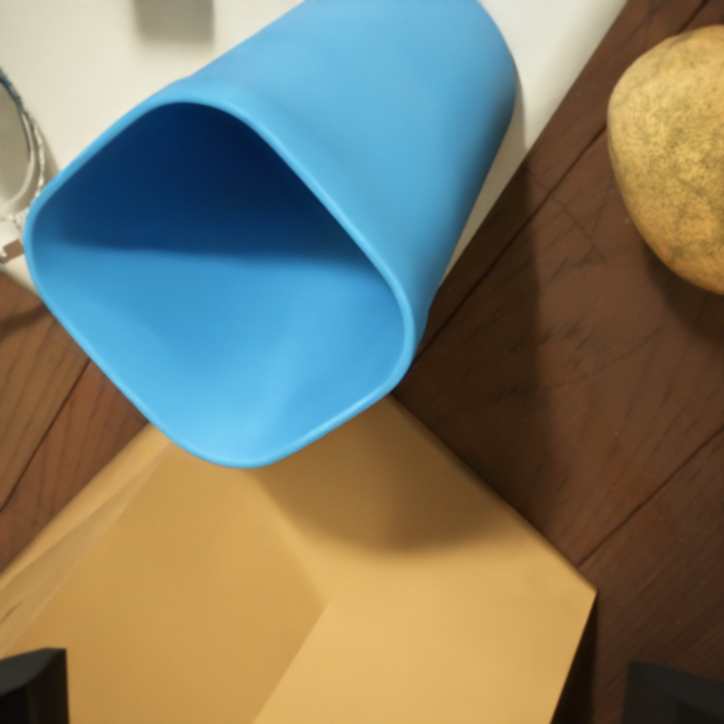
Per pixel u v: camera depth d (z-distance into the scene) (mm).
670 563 405
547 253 370
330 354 316
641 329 371
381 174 277
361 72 289
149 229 318
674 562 404
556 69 344
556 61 343
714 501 389
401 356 272
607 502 402
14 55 396
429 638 382
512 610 396
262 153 347
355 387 289
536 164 359
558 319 379
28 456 473
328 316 328
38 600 334
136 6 375
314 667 366
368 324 314
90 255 305
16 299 441
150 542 343
